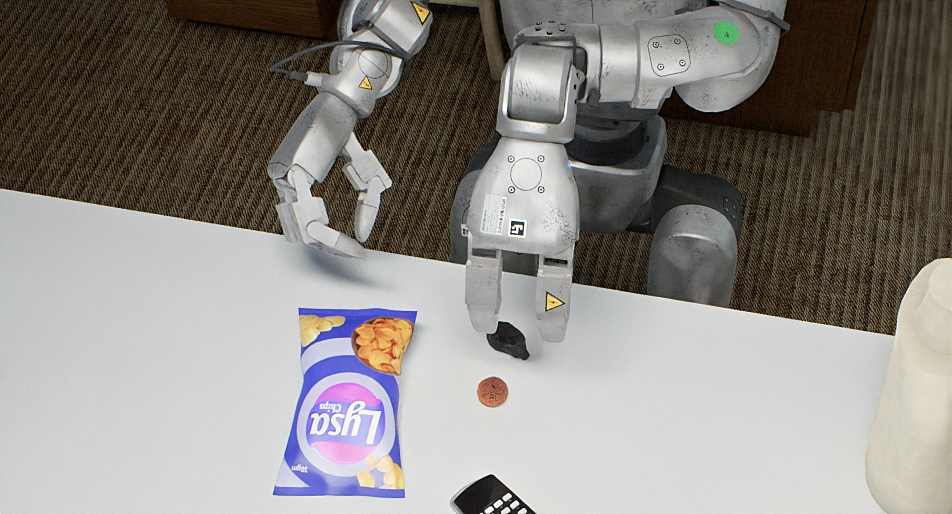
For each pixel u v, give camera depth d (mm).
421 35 1167
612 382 1226
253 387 1222
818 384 1225
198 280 1295
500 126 1023
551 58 1007
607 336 1256
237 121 2564
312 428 1164
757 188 2465
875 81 2631
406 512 1147
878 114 2577
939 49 2685
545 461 1177
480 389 1201
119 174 2484
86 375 1230
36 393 1218
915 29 2719
